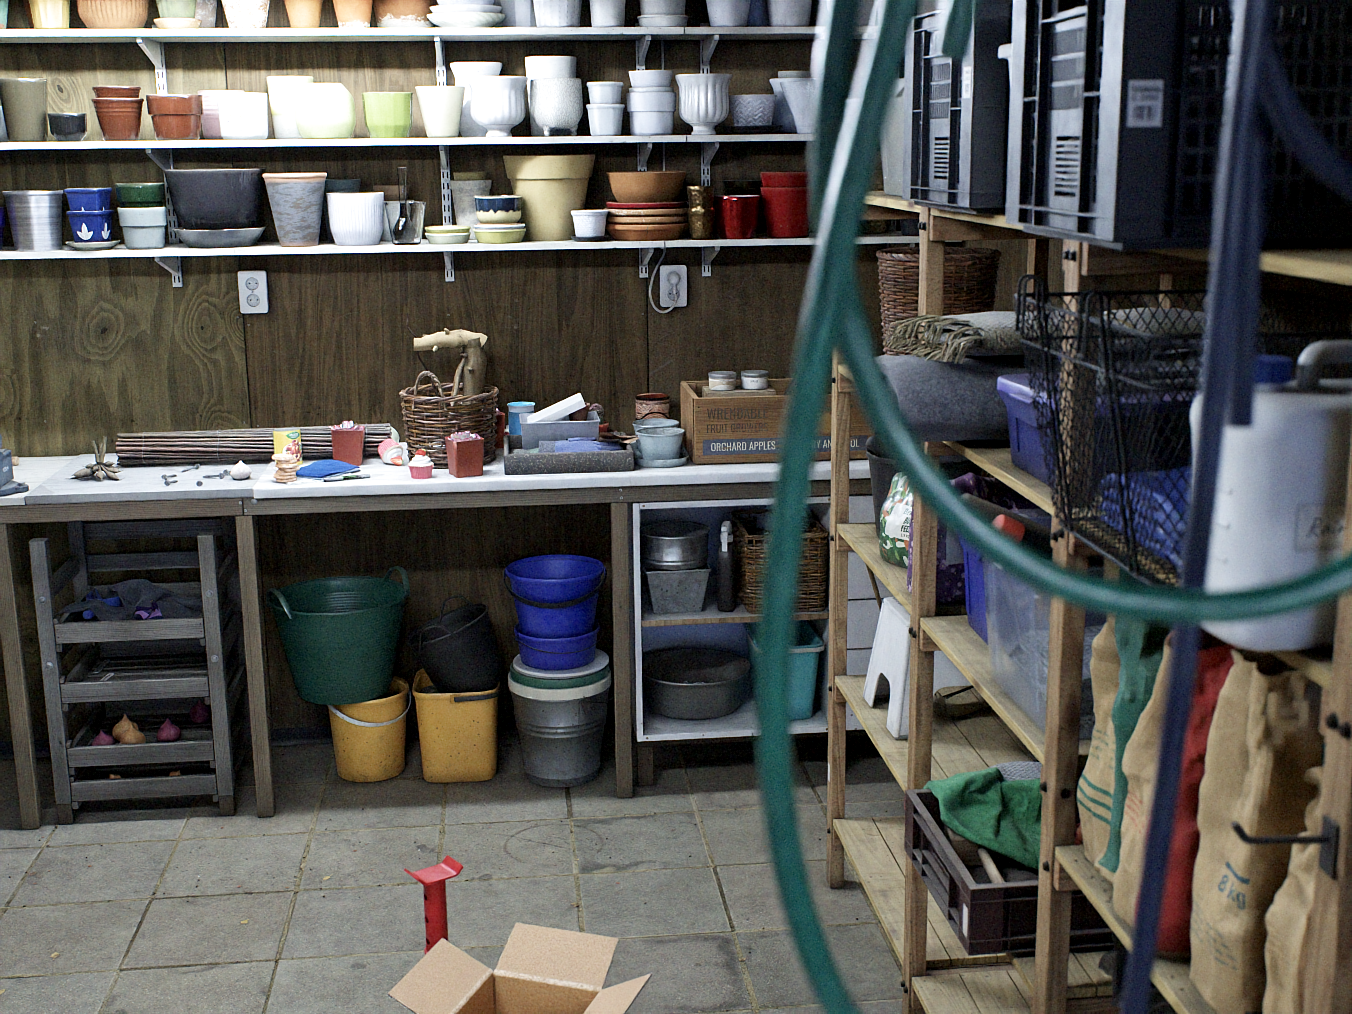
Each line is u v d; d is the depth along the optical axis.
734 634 5.110
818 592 4.578
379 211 4.482
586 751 4.687
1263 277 2.851
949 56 0.713
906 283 3.470
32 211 4.347
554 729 4.628
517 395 4.907
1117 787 2.173
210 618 4.393
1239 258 0.824
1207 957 1.884
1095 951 2.581
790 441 0.698
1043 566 0.740
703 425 4.480
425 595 5.015
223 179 4.362
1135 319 2.745
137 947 3.792
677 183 4.570
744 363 4.962
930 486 0.734
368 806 4.586
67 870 4.201
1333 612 1.583
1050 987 2.404
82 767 4.565
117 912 3.966
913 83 2.790
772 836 0.741
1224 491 1.595
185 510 4.300
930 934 3.419
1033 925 2.566
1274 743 1.784
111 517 4.283
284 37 4.406
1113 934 2.266
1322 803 1.556
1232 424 0.897
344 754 4.742
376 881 4.118
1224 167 0.818
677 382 4.952
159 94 4.310
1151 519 1.797
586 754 4.690
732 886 4.070
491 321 4.849
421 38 4.512
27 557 4.855
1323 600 0.736
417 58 4.657
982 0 2.434
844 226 0.674
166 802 4.627
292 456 4.328
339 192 4.546
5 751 4.982
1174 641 0.876
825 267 0.679
